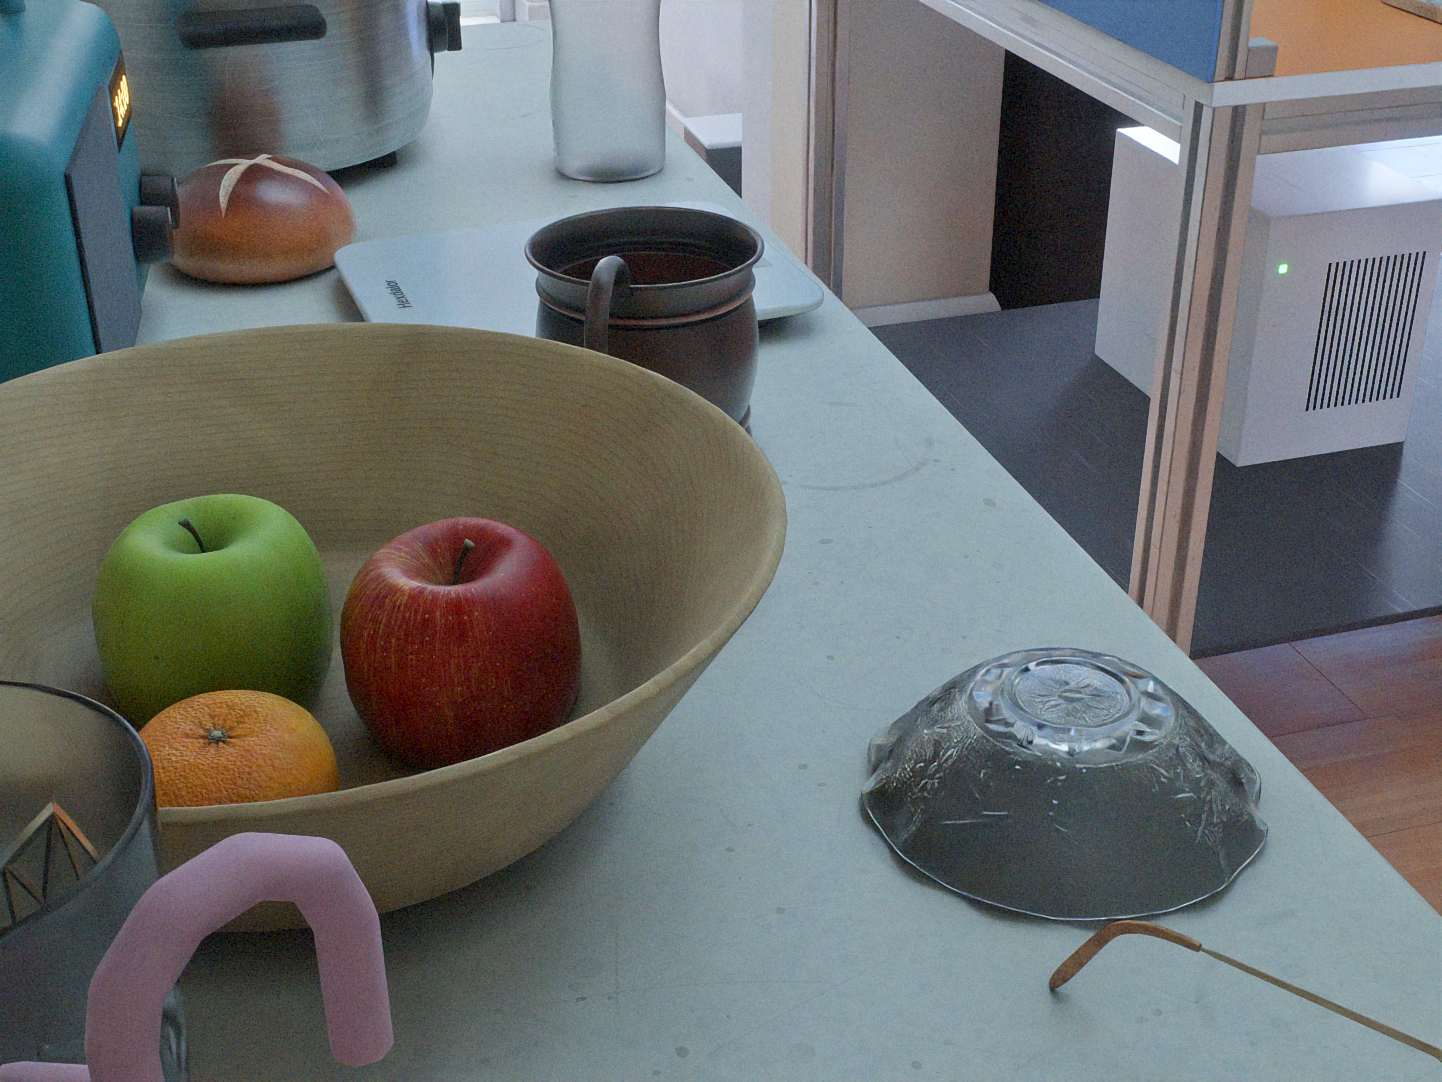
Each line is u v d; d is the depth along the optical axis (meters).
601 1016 0.504
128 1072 0.161
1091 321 2.730
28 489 0.630
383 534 0.673
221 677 0.578
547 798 0.485
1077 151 3.080
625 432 0.642
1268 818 0.579
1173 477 1.758
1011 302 3.249
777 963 0.522
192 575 0.570
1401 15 1.773
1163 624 1.839
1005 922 0.537
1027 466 2.313
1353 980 0.515
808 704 0.636
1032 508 0.761
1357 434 2.342
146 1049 0.161
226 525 0.602
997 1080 0.482
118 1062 0.160
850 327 0.933
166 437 0.662
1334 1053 0.490
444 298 0.920
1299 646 2.389
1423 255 2.243
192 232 0.975
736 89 3.781
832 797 0.590
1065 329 2.703
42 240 0.705
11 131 0.700
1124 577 2.069
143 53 1.057
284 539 0.592
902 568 0.718
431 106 1.289
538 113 1.272
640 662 0.590
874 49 2.857
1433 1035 0.496
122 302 0.813
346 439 0.677
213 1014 0.505
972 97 2.941
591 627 0.626
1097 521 2.185
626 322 0.731
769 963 0.522
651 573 0.611
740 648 0.668
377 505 0.675
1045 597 0.699
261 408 0.674
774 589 0.705
